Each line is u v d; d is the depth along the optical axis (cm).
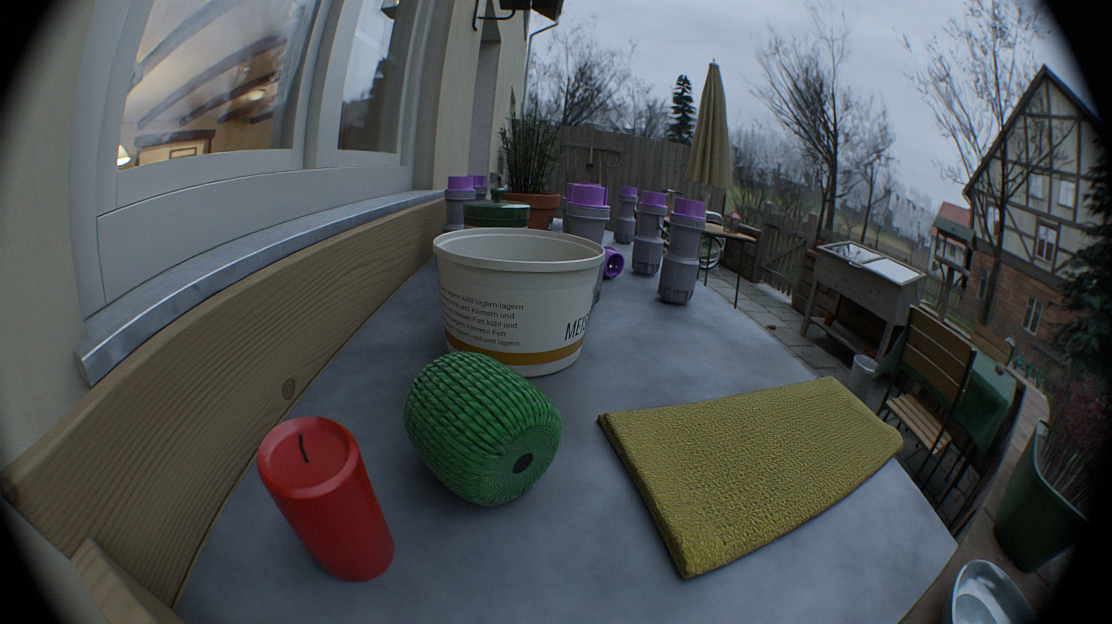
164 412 8.8
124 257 12.0
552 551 15.8
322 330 29.3
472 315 30.0
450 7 84.7
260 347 19.4
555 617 11.8
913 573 6.2
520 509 18.5
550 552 15.7
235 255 24.6
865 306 191.6
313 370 27.5
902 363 102.4
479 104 237.2
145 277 15.8
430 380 18.4
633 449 22.6
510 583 13.6
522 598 12.8
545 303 29.3
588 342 40.2
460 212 61.5
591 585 13.7
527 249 42.6
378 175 78.7
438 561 14.3
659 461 21.4
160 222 17.2
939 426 65.8
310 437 12.5
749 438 23.4
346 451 12.1
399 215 49.2
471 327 30.6
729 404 27.7
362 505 11.6
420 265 63.2
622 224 99.1
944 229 106.4
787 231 370.0
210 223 26.3
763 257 429.9
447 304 31.9
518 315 29.3
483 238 40.8
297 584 9.9
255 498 13.9
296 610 8.3
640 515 18.3
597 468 22.2
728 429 24.7
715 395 31.0
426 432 16.7
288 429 12.2
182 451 9.6
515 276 27.8
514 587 13.4
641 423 25.3
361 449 21.0
